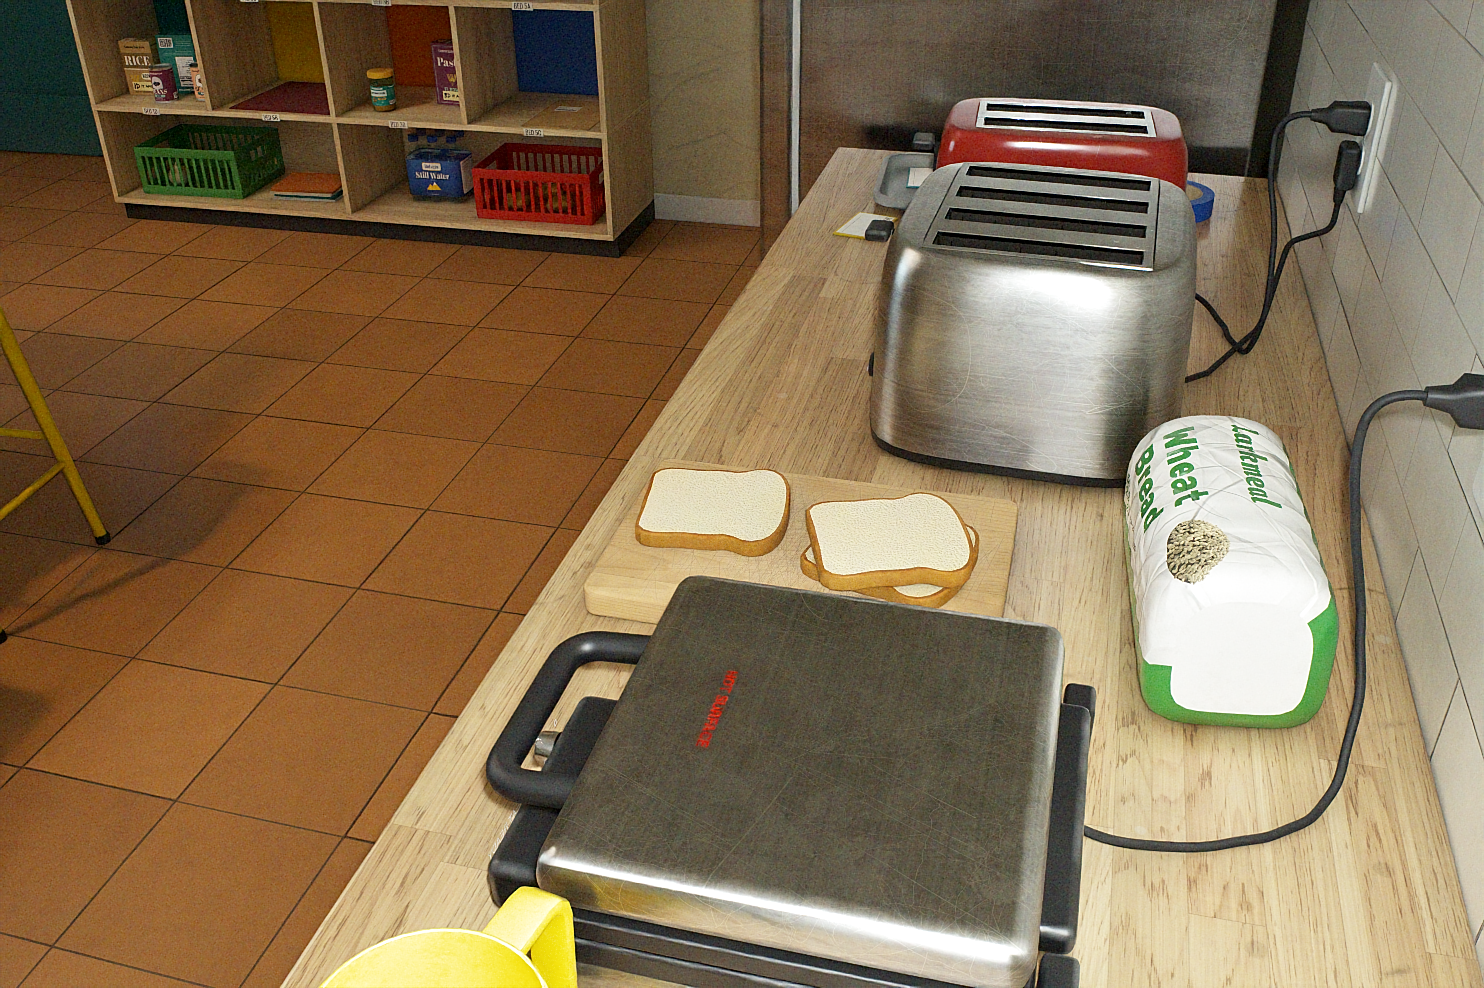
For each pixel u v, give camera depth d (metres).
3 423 3.172
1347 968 0.688
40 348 3.543
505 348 3.499
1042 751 0.666
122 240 4.251
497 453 3.017
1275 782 0.809
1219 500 0.857
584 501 2.835
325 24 3.876
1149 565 0.854
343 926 0.721
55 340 3.586
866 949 0.576
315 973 0.694
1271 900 0.729
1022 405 1.078
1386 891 0.733
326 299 3.800
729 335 1.380
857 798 0.637
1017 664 0.723
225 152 4.236
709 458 1.160
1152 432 0.968
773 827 0.621
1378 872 0.745
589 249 4.056
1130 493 0.965
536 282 3.888
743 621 0.759
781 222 2.107
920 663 0.725
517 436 3.085
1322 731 0.848
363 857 1.970
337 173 4.528
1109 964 0.695
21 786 2.099
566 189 3.999
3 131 5.093
